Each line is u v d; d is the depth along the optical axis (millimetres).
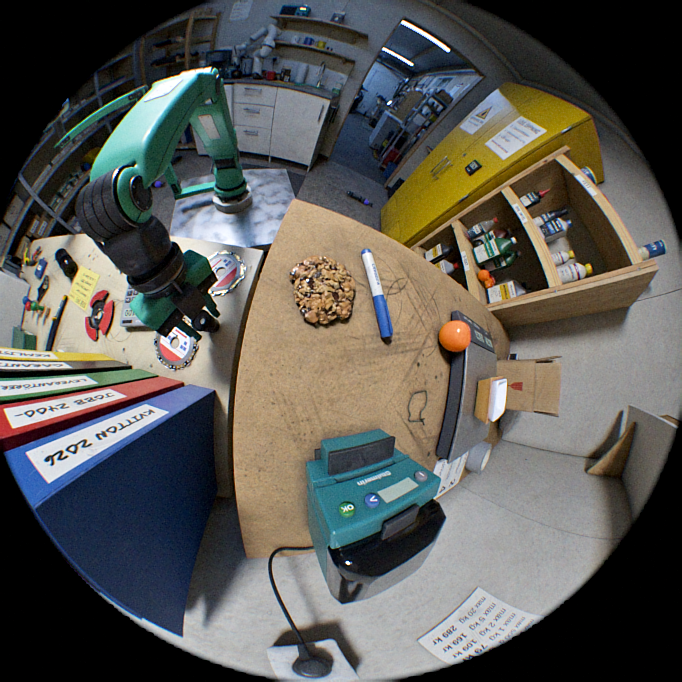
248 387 146
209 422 209
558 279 217
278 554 99
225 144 196
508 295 479
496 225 573
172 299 117
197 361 236
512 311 431
